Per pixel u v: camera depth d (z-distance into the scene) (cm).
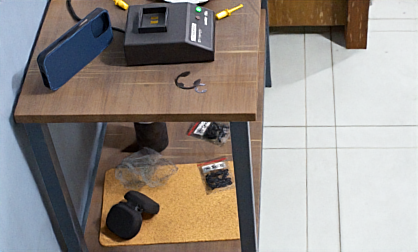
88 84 145.7
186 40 143.7
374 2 284.4
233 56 147.6
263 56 223.2
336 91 255.7
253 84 142.2
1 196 139.4
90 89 144.7
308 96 255.2
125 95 142.9
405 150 236.9
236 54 147.9
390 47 267.8
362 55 266.1
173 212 188.6
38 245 159.2
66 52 142.8
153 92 142.9
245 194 155.6
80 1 162.7
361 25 260.8
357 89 255.6
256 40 150.1
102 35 149.0
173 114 139.0
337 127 245.3
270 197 229.3
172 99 141.3
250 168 150.2
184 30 145.5
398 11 280.1
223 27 153.3
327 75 261.0
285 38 274.8
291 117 249.7
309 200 227.4
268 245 218.2
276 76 262.5
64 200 160.9
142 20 148.1
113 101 142.1
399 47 267.4
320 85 258.1
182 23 146.8
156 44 143.9
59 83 144.7
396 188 227.6
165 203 190.6
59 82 144.6
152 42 144.0
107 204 191.7
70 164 182.9
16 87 147.5
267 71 254.7
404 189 227.1
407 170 231.7
